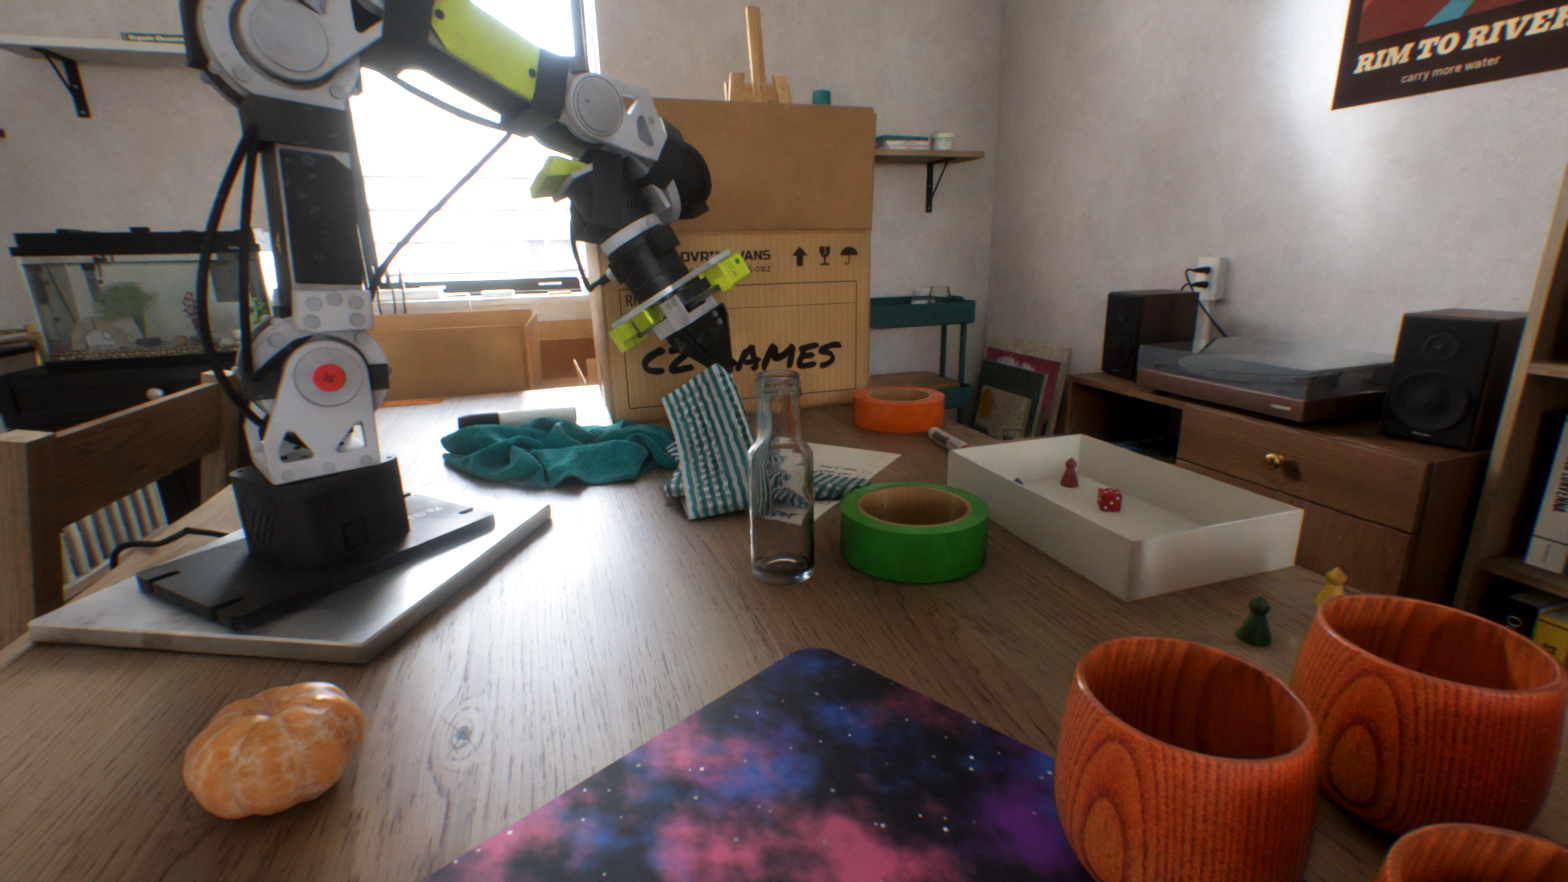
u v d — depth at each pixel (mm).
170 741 326
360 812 282
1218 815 197
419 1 441
